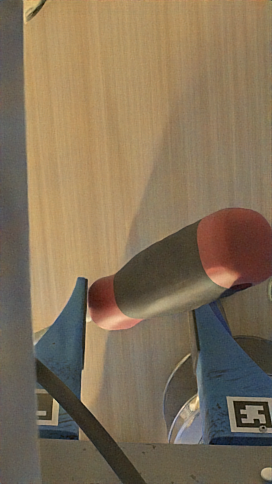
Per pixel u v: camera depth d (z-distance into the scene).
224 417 0.314
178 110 0.516
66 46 0.500
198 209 0.537
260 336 0.570
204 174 0.530
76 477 0.282
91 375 0.574
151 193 0.533
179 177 0.530
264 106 0.517
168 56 0.504
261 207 0.539
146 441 0.593
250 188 0.534
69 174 0.526
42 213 0.534
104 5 0.492
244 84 0.512
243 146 0.525
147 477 0.284
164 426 0.590
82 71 0.505
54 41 0.498
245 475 0.287
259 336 0.569
